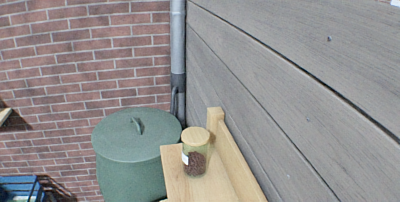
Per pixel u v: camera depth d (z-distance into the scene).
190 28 1.133
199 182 0.648
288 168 0.403
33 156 1.448
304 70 0.354
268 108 0.461
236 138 0.653
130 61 1.308
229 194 0.614
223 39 0.682
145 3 1.172
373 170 0.225
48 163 1.506
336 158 0.284
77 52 1.204
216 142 0.762
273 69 0.428
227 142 0.651
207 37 0.848
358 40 0.233
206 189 0.627
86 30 1.161
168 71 1.395
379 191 0.215
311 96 0.329
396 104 0.194
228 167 0.660
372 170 0.226
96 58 1.249
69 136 1.444
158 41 1.291
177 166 0.700
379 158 0.217
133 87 1.391
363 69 0.232
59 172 1.566
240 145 0.628
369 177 0.230
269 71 0.443
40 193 1.453
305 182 0.354
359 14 0.226
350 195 0.259
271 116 0.452
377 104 0.217
